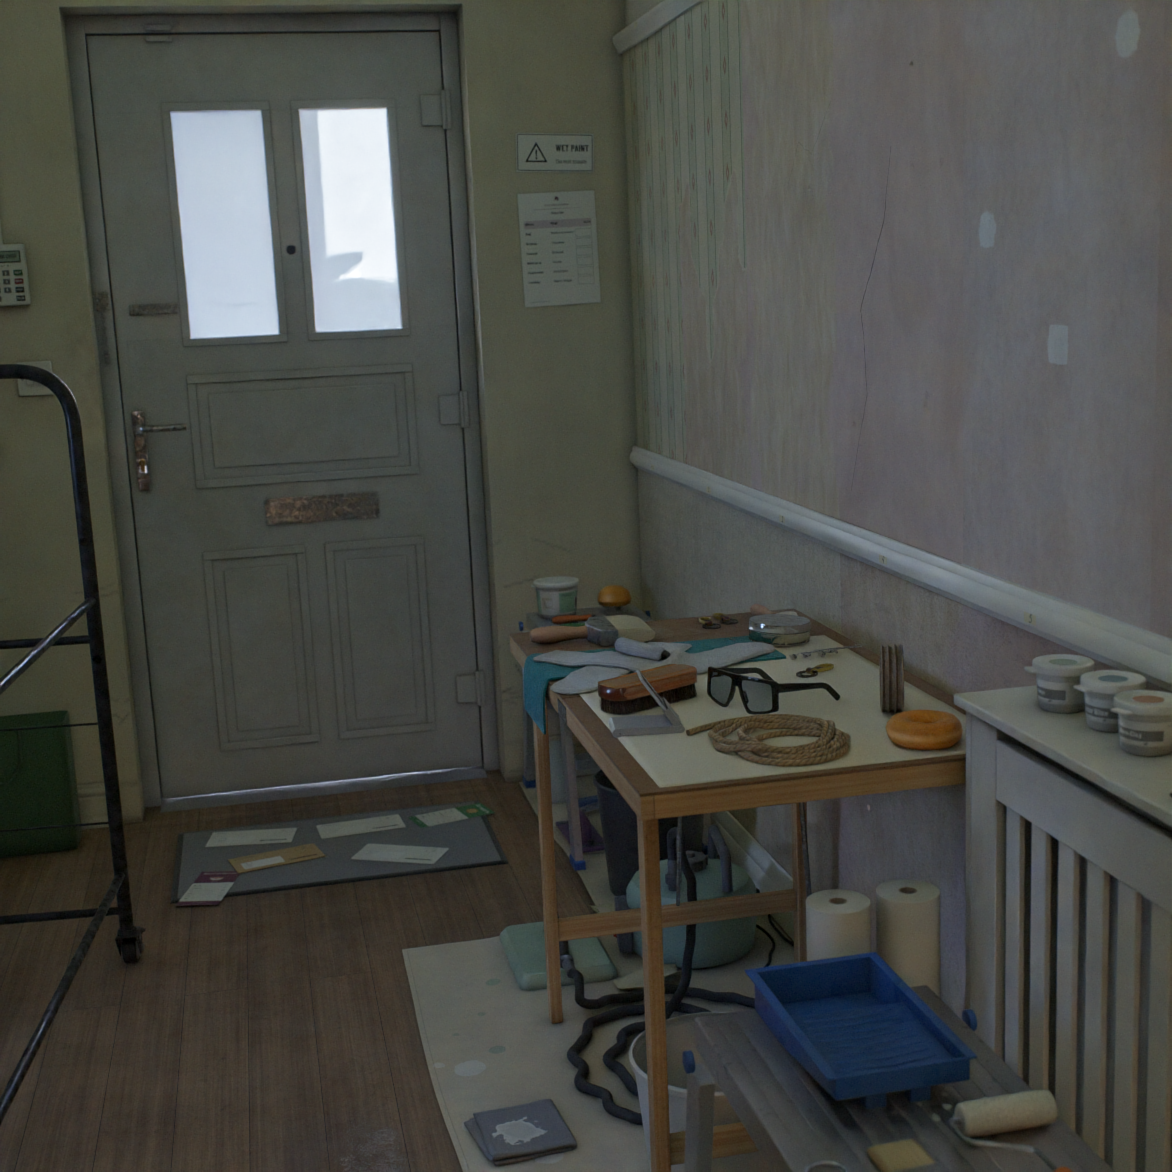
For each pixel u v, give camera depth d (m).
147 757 4.367
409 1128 2.640
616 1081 2.760
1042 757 2.062
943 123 2.347
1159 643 1.872
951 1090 1.697
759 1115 1.663
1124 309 1.908
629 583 4.451
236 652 4.373
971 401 2.333
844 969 1.916
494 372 4.264
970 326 2.315
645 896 2.107
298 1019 3.057
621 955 3.278
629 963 3.237
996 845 1.991
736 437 3.477
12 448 4.035
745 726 2.208
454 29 4.199
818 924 2.044
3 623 4.106
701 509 3.798
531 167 4.186
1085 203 1.975
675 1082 2.486
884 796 2.799
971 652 2.403
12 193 3.928
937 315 2.422
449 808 4.251
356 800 4.370
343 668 4.449
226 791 4.440
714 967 3.201
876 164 2.602
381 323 4.316
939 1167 1.523
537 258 4.232
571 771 3.762
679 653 2.625
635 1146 2.549
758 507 3.297
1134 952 1.689
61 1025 3.077
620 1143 2.559
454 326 4.346
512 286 4.233
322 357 4.285
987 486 2.305
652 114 3.936
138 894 3.744
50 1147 2.630
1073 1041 1.846
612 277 4.287
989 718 1.950
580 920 2.964
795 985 1.906
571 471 4.358
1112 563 1.984
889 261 2.583
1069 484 2.072
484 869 3.806
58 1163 2.580
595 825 4.075
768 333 3.207
